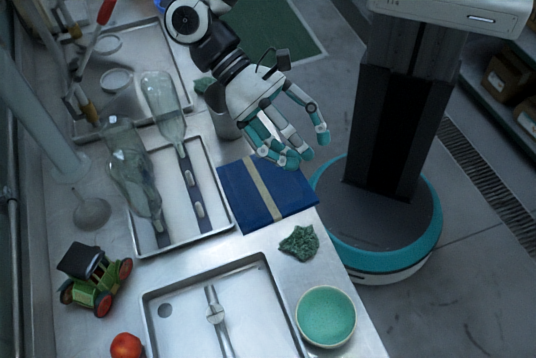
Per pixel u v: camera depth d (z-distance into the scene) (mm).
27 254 1002
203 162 1249
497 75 2252
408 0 930
